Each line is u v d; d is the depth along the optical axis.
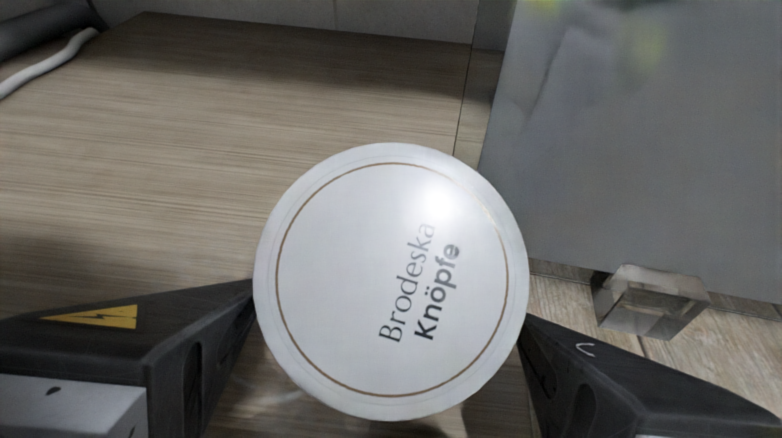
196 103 0.268
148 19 0.373
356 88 0.299
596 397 0.072
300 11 0.379
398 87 0.305
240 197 0.203
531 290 0.171
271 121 0.257
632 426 0.062
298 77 0.306
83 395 0.051
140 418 0.054
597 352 0.086
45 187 0.199
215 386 0.081
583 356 0.082
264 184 0.212
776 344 0.159
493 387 0.140
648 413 0.060
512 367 0.146
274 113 0.265
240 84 0.291
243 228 0.187
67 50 0.297
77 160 0.216
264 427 0.126
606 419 0.068
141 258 0.171
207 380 0.076
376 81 0.310
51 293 0.156
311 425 0.127
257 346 0.145
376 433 0.127
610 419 0.067
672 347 0.155
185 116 0.255
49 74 0.283
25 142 0.224
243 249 0.178
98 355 0.053
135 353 0.055
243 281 0.107
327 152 0.236
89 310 0.067
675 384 0.072
